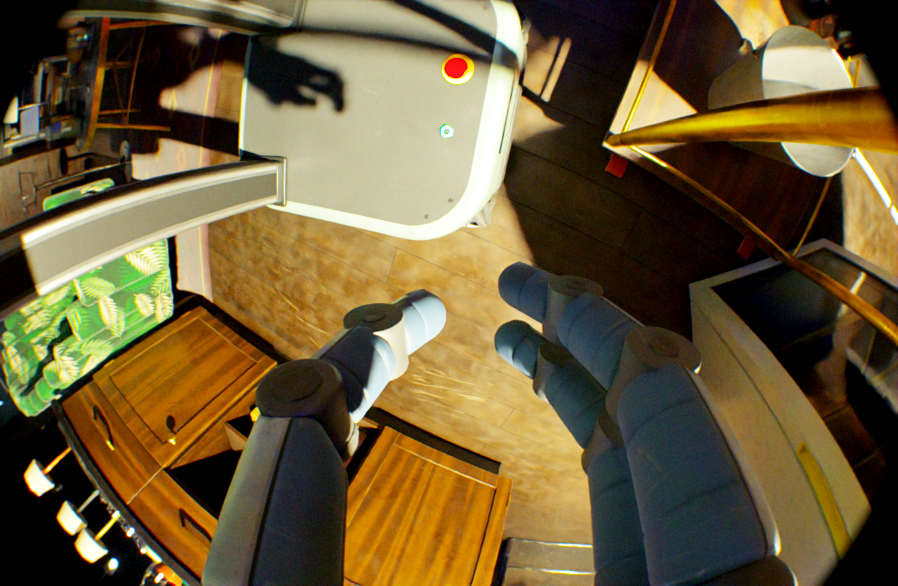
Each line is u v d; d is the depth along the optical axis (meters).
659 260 0.645
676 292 0.660
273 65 0.441
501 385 0.927
